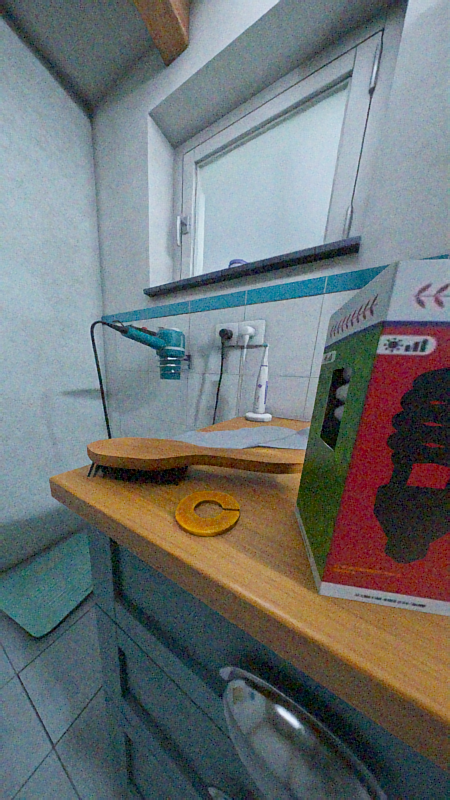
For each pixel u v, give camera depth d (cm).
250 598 9.7
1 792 36.2
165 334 57.4
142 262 72.8
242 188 64.6
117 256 78.5
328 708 12.0
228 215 68.1
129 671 25.5
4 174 59.1
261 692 12.7
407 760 10.2
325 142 52.8
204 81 54.7
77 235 76.1
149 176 65.8
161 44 52.9
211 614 15.8
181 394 73.3
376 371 7.4
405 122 36.9
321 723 11.3
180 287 64.6
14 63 57.1
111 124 69.2
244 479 21.1
